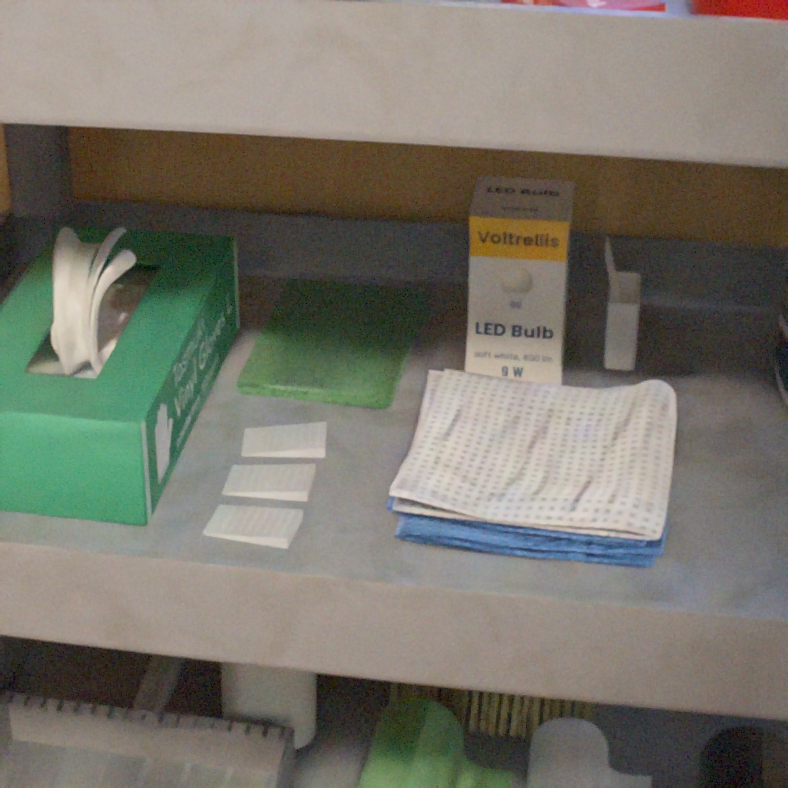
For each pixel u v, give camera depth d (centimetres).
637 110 76.1
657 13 74.3
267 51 79.1
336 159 131.7
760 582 96.6
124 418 102.1
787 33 72.7
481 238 112.1
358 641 93.6
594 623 89.4
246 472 109.1
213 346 117.5
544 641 90.7
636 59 75.0
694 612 87.6
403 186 131.4
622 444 103.4
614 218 128.4
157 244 121.0
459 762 127.5
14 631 99.2
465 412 107.9
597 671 90.8
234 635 95.5
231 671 130.4
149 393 104.3
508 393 109.4
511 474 102.3
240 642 95.6
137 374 106.3
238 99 80.6
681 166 125.1
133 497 104.0
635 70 75.2
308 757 132.4
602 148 77.4
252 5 78.2
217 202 135.8
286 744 126.7
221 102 80.8
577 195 128.2
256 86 80.0
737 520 101.8
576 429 105.9
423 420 107.7
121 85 81.7
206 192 135.7
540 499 99.2
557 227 110.5
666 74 75.0
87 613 97.3
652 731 132.2
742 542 99.9
